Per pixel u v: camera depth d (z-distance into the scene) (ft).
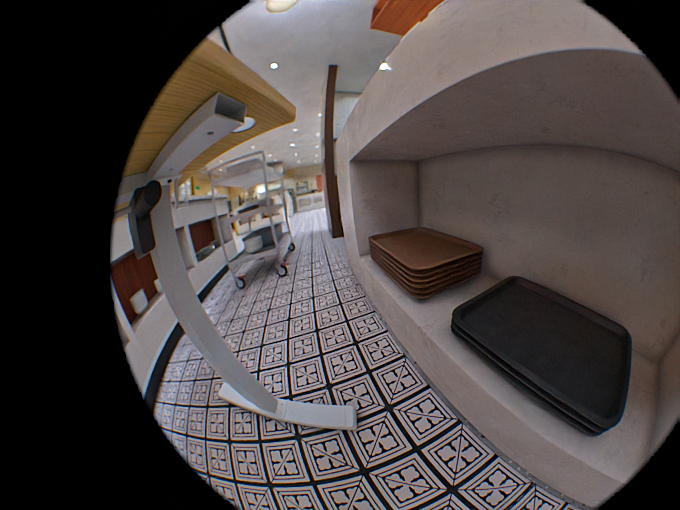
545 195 1.217
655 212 0.366
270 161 14.849
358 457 0.743
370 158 2.084
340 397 1.299
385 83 0.842
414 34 0.433
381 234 2.534
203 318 0.493
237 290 2.954
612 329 0.720
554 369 0.663
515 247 1.644
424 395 1.382
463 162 1.908
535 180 1.253
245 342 1.649
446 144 1.518
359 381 1.511
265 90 0.273
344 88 5.879
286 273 3.747
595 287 0.955
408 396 1.375
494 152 1.511
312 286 3.331
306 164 22.870
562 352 0.749
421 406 1.269
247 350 1.531
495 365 0.844
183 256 1.689
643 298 0.527
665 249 0.322
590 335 0.781
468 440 0.899
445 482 0.548
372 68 4.595
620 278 0.735
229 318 2.009
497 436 0.702
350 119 1.707
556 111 0.460
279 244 3.820
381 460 0.746
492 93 0.488
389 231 2.823
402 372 1.648
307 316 2.441
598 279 0.925
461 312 1.189
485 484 0.465
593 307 0.977
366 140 1.361
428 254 1.887
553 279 1.328
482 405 0.805
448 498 0.398
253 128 0.467
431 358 1.267
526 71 0.271
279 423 0.823
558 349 0.780
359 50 3.153
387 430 1.029
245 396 0.672
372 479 0.562
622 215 0.649
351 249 3.167
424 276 1.531
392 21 1.439
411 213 2.935
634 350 0.525
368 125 1.251
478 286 1.797
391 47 3.269
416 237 2.514
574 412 0.382
